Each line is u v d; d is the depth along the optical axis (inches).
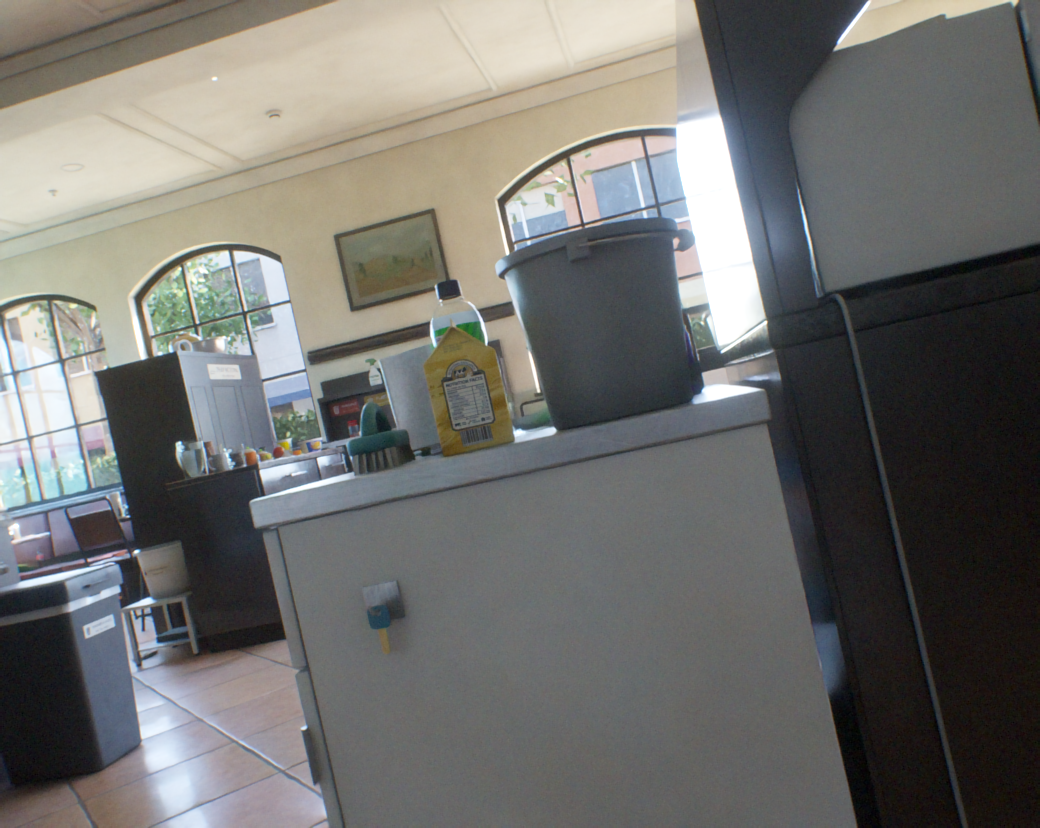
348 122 259.41
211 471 183.09
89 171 252.58
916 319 36.69
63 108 190.84
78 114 195.30
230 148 259.09
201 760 106.15
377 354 279.01
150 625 228.73
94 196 273.54
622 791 35.87
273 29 177.02
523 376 271.23
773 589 34.51
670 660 35.32
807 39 36.97
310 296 282.08
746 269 41.02
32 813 100.57
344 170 278.42
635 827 35.84
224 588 170.92
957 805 36.65
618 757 35.84
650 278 37.77
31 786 111.05
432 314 275.40
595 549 35.66
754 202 37.61
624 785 35.85
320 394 282.84
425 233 274.22
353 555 37.45
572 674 36.03
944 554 36.86
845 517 37.49
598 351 37.51
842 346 37.23
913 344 36.74
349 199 278.53
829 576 37.70
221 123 239.61
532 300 38.64
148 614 246.78
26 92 183.86
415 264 275.17
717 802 35.23
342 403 280.27
